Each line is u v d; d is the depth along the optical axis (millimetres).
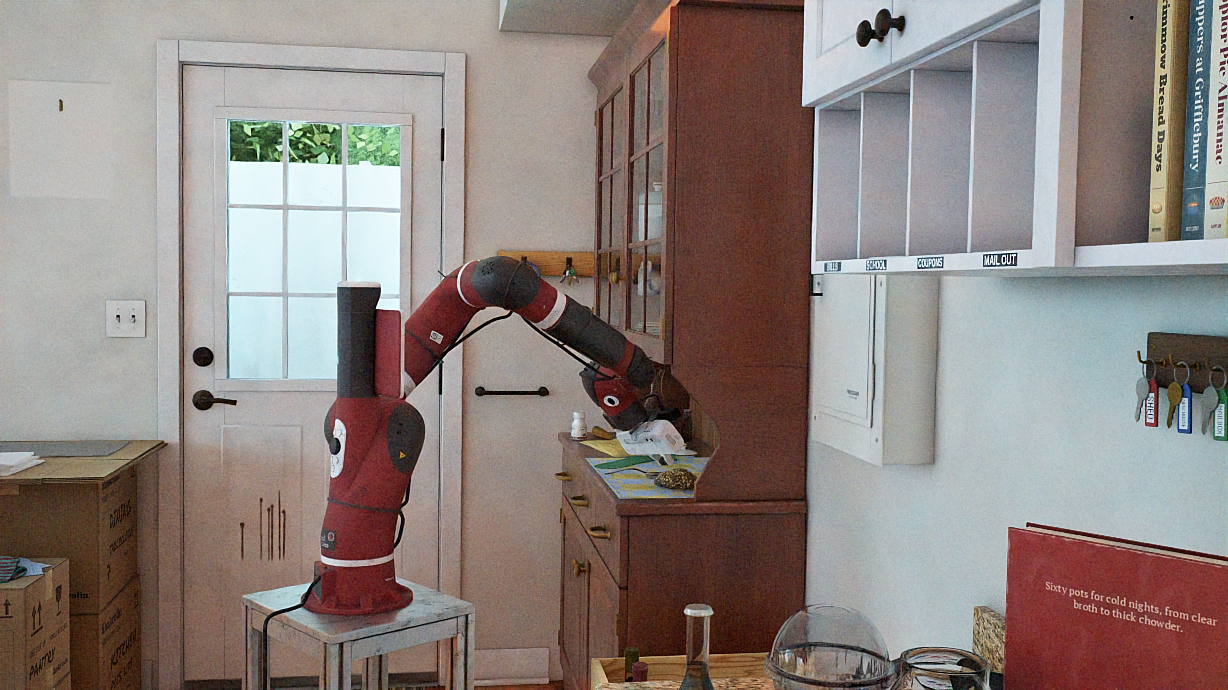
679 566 2624
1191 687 828
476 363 3833
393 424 2184
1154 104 939
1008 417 1733
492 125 3802
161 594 3697
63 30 3583
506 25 3700
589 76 3777
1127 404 1434
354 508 2133
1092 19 1017
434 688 3831
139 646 3659
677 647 2633
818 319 2303
